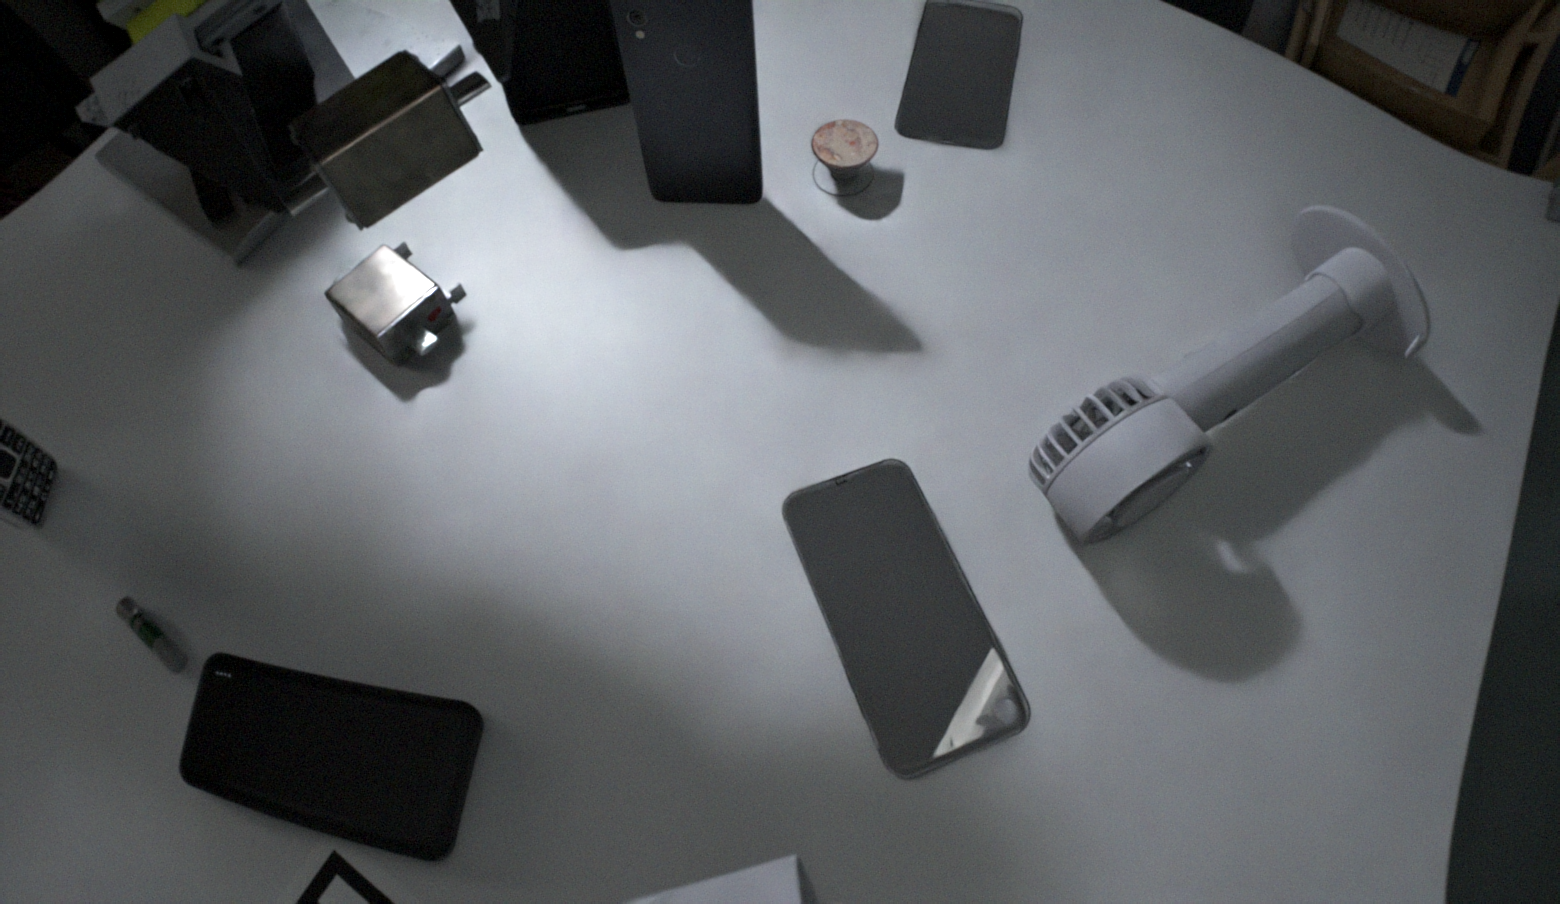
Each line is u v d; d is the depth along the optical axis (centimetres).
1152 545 42.6
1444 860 34.2
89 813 37.5
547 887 36.3
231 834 37.2
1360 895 33.7
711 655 40.9
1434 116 149.5
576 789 38.3
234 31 29.8
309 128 29.7
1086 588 41.7
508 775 38.7
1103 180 54.1
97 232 56.8
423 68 30.2
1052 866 35.8
